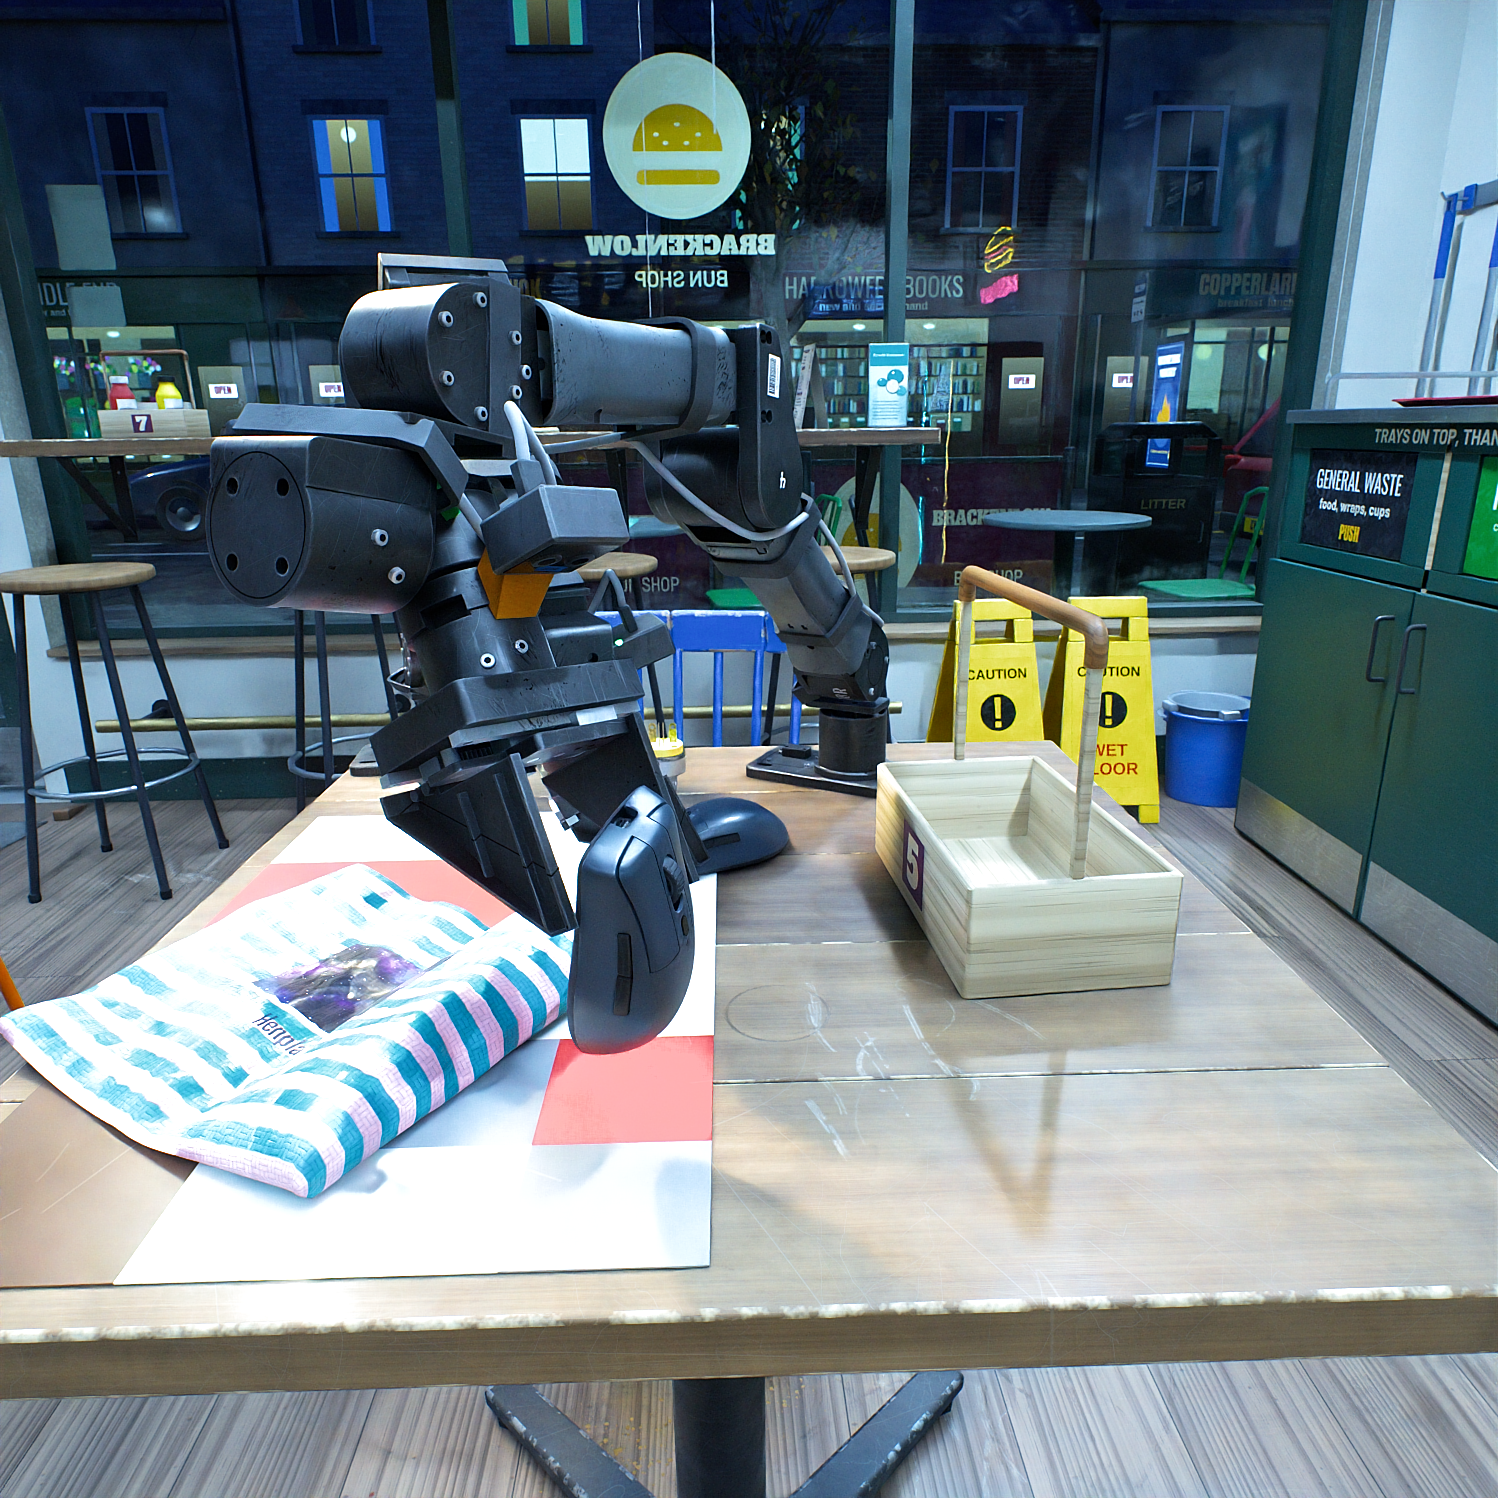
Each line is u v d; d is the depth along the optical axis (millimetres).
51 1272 398
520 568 417
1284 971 605
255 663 3004
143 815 2404
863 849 787
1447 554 1960
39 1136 475
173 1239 413
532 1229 416
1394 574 2114
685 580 4712
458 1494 1071
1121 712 2814
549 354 487
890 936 653
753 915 683
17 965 2151
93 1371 377
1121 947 580
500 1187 439
